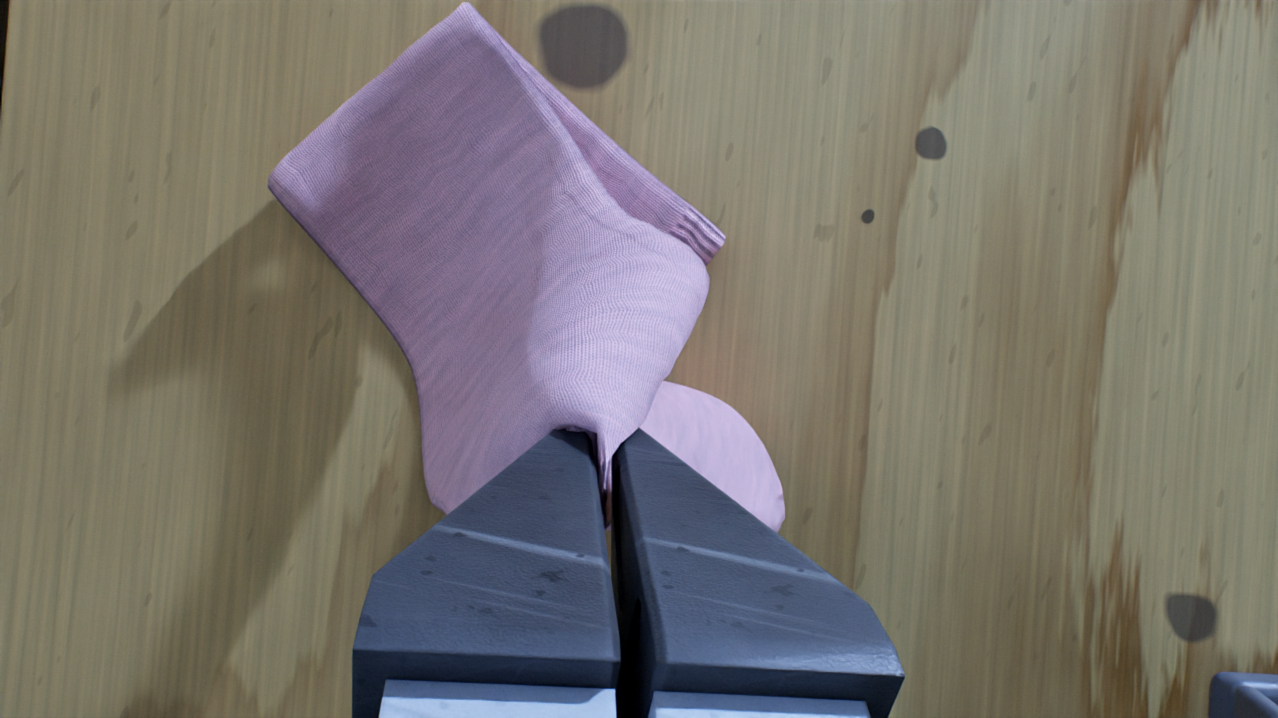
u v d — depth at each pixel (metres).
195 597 0.240
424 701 0.097
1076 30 0.265
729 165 0.255
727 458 0.204
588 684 0.101
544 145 0.231
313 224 0.238
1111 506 0.265
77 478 0.237
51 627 0.237
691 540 0.124
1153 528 0.267
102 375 0.238
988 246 0.262
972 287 0.261
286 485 0.242
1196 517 0.268
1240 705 0.248
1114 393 0.266
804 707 0.103
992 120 0.262
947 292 0.261
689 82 0.254
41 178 0.237
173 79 0.240
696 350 0.253
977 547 0.261
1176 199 0.268
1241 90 0.270
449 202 0.238
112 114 0.238
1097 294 0.265
